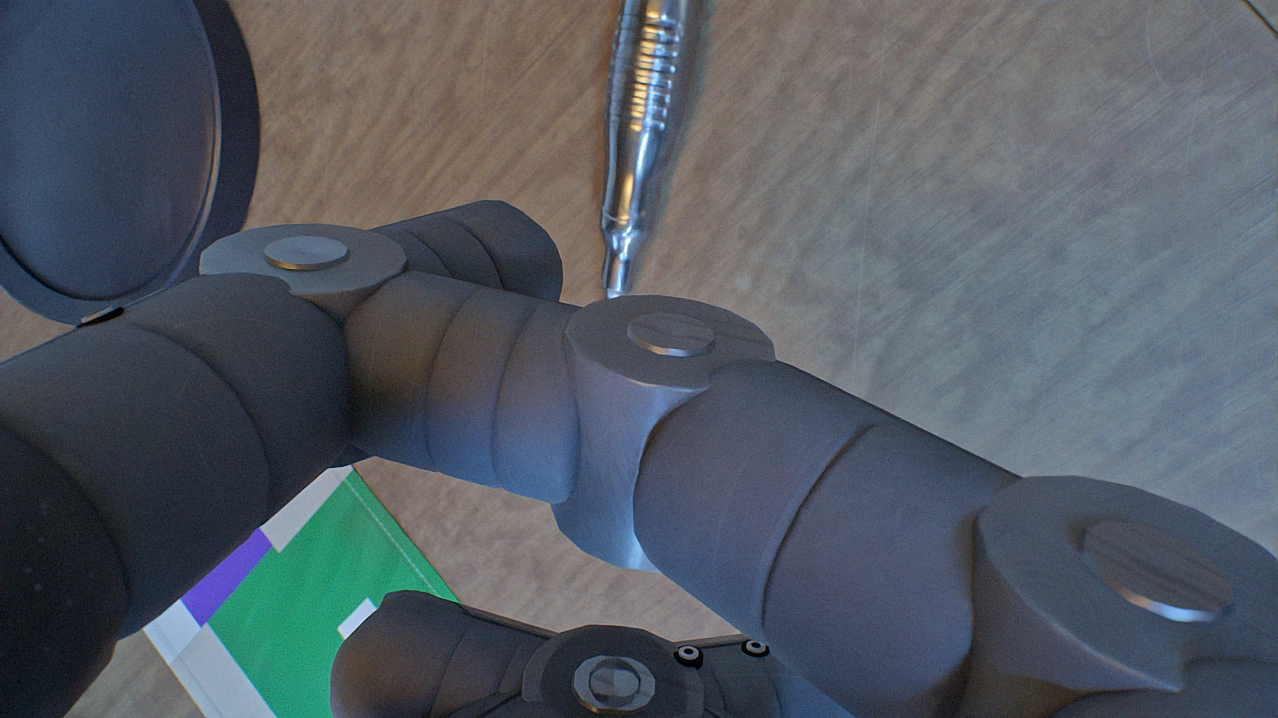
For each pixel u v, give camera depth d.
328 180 0.363
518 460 0.077
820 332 0.297
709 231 0.307
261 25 0.367
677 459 0.068
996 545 0.054
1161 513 0.059
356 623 0.384
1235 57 0.246
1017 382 0.276
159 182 0.376
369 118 0.353
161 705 0.437
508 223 0.104
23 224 0.410
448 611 0.107
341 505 0.380
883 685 0.057
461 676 0.098
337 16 0.353
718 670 0.102
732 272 0.306
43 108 0.396
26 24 0.394
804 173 0.293
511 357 0.077
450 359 0.077
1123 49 0.256
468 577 0.361
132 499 0.057
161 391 0.062
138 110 0.376
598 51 0.314
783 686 0.102
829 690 0.063
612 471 0.075
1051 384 0.273
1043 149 0.266
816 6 0.285
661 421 0.071
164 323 0.068
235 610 0.410
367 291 0.081
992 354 0.278
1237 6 0.244
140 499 0.058
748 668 0.103
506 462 0.077
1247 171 0.248
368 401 0.079
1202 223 0.253
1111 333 0.265
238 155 0.363
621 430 0.073
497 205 0.108
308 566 0.390
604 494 0.076
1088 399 0.269
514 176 0.332
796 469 0.063
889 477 0.061
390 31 0.344
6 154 0.409
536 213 0.330
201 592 0.416
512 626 0.106
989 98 0.270
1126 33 0.255
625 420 0.072
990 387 0.279
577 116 0.320
